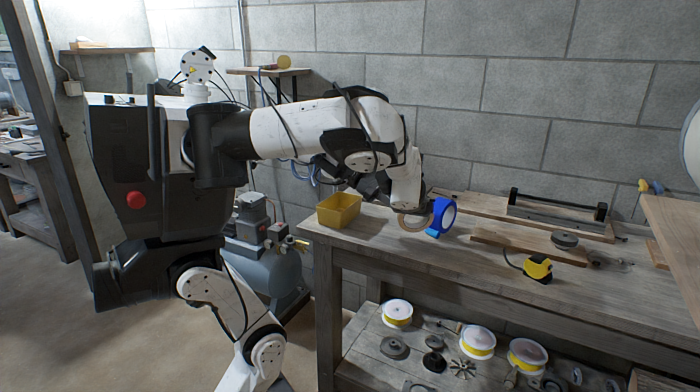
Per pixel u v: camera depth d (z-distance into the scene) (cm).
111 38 196.7
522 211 130.3
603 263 107.3
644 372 82.6
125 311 212.3
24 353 183.7
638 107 119.0
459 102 145.0
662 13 108.8
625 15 112.8
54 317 207.3
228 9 182.5
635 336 90.5
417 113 154.6
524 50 128.6
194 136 64.3
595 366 155.3
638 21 111.9
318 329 146.6
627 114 120.9
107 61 197.2
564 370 152.3
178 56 210.1
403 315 174.4
